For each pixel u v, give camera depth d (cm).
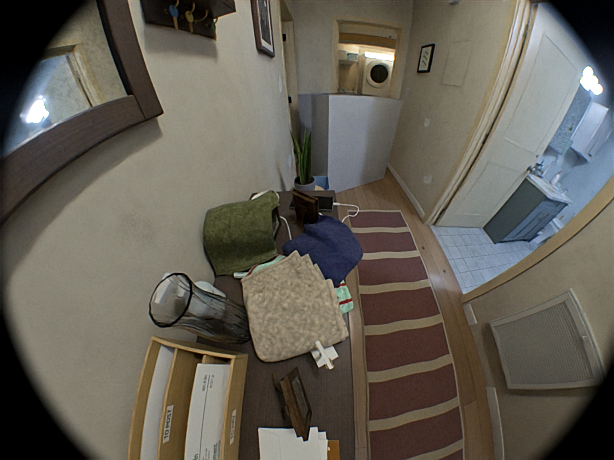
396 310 97.1
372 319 94.3
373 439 45.0
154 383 11.7
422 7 65.8
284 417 17.0
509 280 56.9
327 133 131.0
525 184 85.7
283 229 46.1
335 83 162.4
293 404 13.3
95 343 7.3
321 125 133.8
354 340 86.6
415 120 146.5
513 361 38.3
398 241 137.8
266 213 33.6
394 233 144.5
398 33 107.2
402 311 96.1
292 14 96.3
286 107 117.3
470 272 110.1
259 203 34.1
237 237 32.1
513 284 53.8
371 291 107.9
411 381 65.0
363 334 88.2
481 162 86.4
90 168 8.7
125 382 8.9
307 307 25.6
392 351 79.3
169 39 12.6
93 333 7.5
